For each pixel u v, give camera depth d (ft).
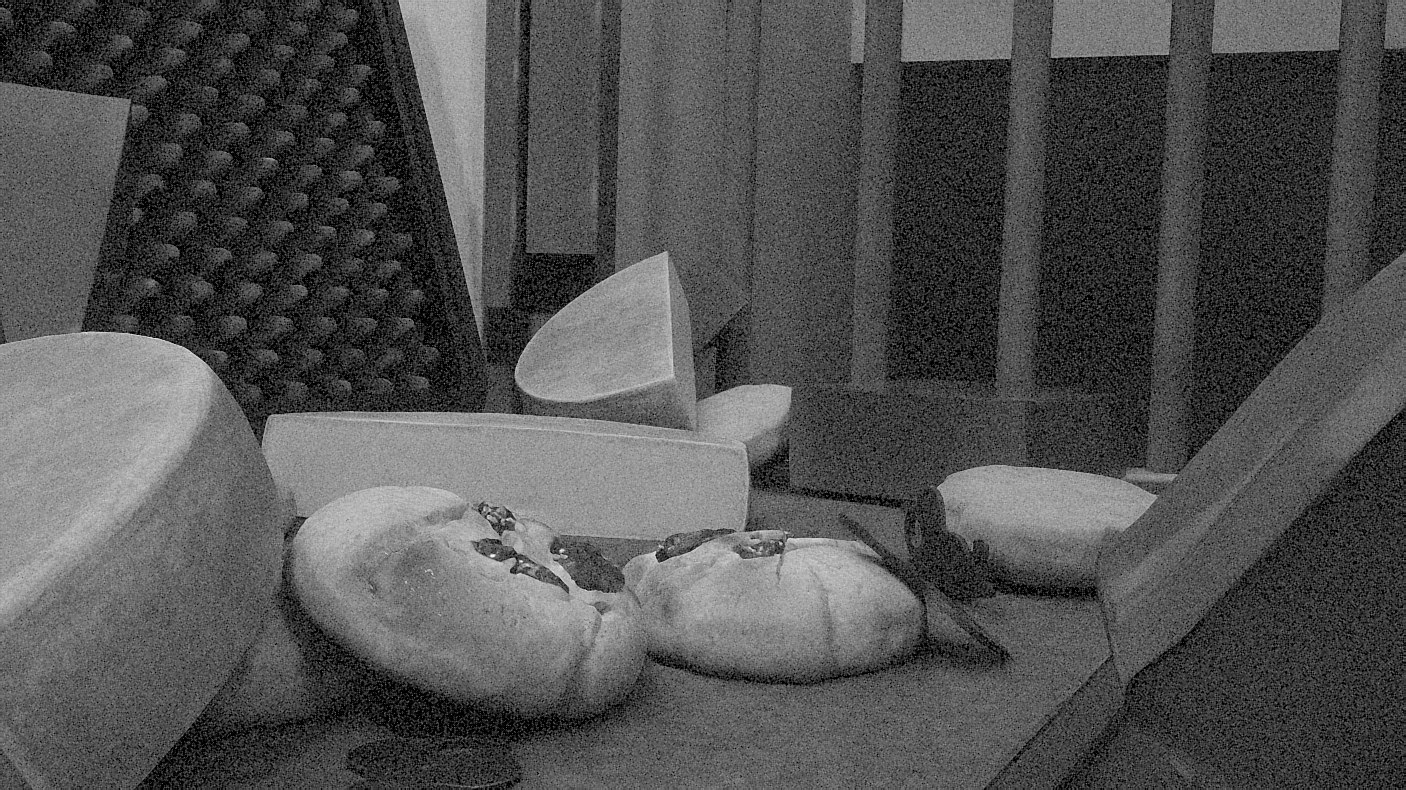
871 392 1.343
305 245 1.765
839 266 5.689
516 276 2.207
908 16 5.614
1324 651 0.461
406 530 0.598
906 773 0.564
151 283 1.484
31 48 1.483
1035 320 2.045
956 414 1.295
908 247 7.151
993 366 8.052
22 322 1.029
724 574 0.718
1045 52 2.004
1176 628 0.479
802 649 0.688
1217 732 0.478
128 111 1.190
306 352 1.678
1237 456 0.516
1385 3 1.871
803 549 0.753
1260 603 0.463
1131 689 0.482
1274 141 5.930
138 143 1.570
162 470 0.506
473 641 0.560
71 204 1.111
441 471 1.141
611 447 1.118
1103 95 5.881
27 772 0.430
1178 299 1.960
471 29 2.305
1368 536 0.448
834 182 5.478
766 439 1.437
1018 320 2.031
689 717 0.633
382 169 1.944
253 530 0.555
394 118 1.928
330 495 1.157
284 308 1.688
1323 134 5.835
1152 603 0.502
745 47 2.135
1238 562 0.467
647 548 1.077
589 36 2.182
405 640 0.556
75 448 0.538
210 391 0.582
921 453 1.320
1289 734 0.471
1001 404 1.268
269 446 1.165
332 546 0.586
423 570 0.570
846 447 1.367
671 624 0.717
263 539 0.564
